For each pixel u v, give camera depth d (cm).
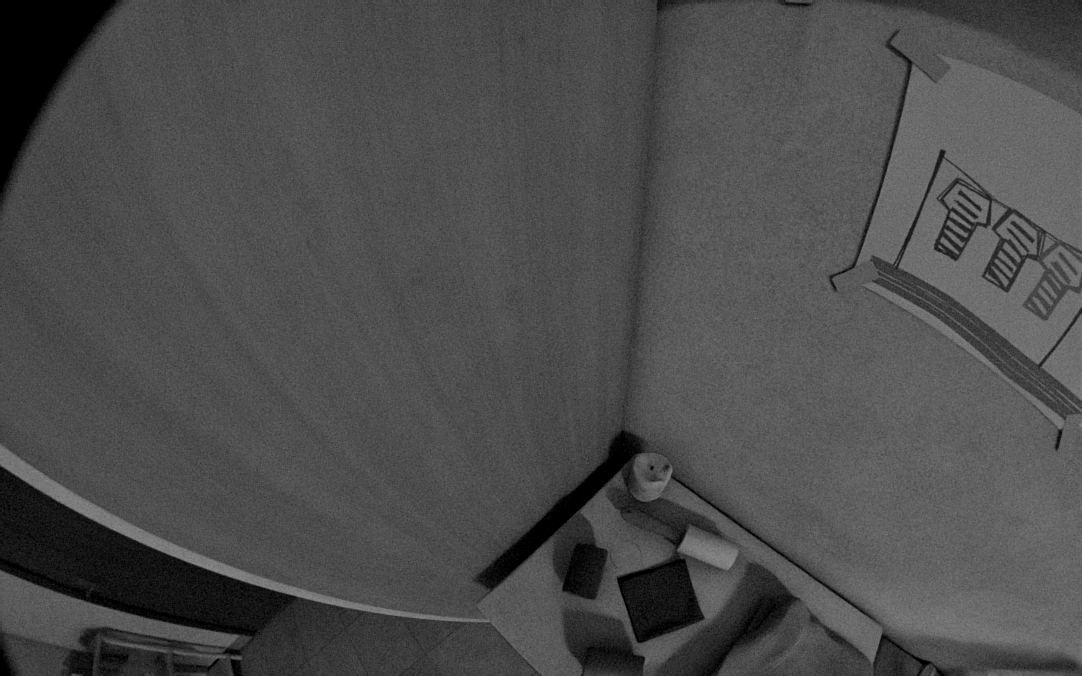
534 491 44.4
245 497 9.3
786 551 44.8
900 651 27.6
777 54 7.8
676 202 24.6
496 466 33.2
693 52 11.0
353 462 16.9
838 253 16.8
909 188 8.7
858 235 14.4
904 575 24.9
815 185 14.3
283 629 70.4
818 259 18.5
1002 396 9.2
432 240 13.8
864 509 27.6
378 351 15.1
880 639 31.6
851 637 30.8
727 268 26.2
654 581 42.5
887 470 22.9
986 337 9.1
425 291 15.7
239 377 7.4
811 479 33.0
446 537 31.9
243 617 54.8
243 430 8.4
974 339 10.1
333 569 18.0
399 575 27.2
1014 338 6.9
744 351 31.1
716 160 18.6
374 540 21.8
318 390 12.4
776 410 32.2
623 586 41.8
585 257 25.4
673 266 30.7
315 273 9.0
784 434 33.1
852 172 11.4
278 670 54.1
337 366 13.0
